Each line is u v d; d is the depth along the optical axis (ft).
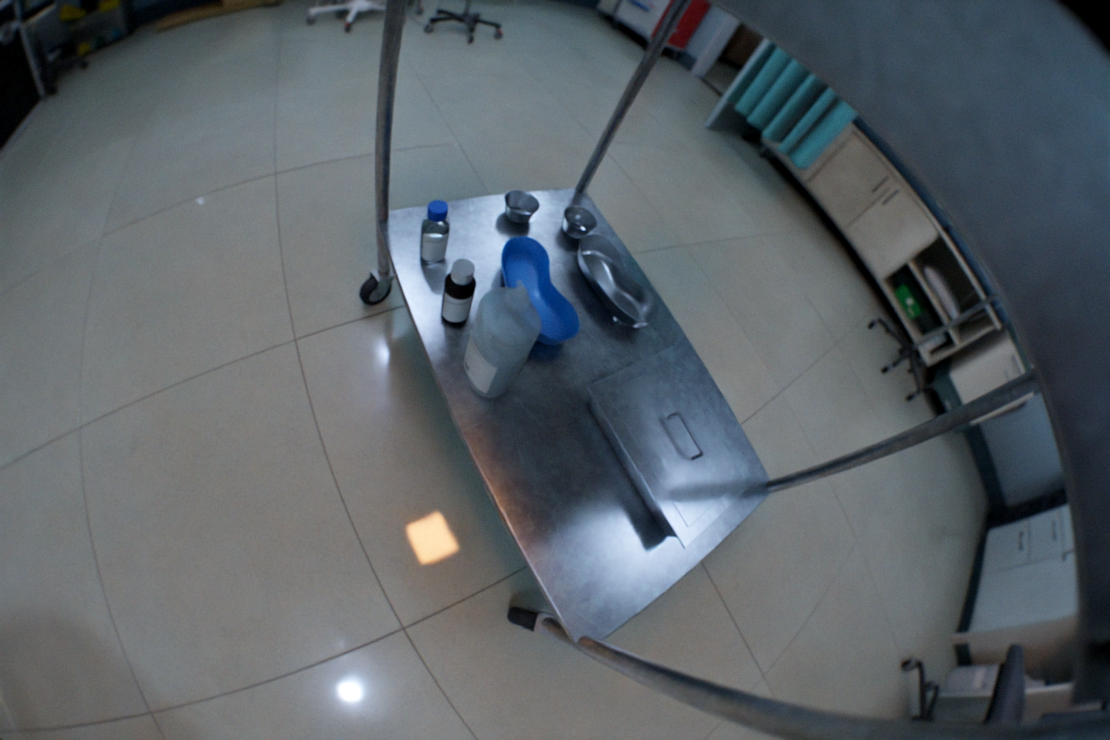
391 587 1.808
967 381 4.598
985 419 4.397
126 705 0.656
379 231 1.932
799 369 3.998
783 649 2.400
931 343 5.542
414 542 1.974
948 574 3.751
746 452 2.110
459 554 2.037
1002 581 3.143
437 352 1.708
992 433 5.471
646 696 1.951
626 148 4.816
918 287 6.395
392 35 1.024
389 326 2.495
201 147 2.440
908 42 0.200
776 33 0.311
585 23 8.331
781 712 0.481
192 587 1.291
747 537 2.769
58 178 1.447
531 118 4.372
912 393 4.895
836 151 5.651
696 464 1.744
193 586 1.297
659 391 1.853
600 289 2.111
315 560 1.704
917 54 0.199
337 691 1.398
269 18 3.982
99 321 1.506
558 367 1.905
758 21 0.319
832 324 4.859
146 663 0.899
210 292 2.036
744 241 4.809
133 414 1.479
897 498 3.840
